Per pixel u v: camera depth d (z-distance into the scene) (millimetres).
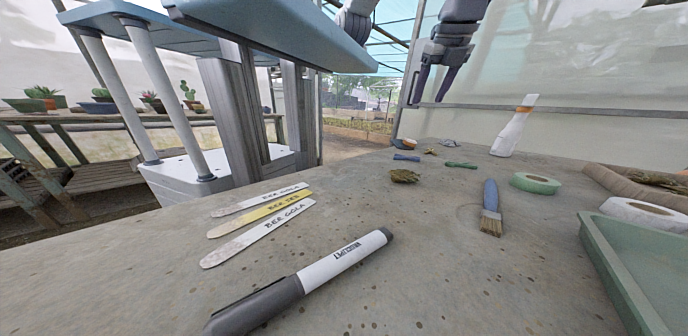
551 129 699
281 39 345
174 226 170
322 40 339
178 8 251
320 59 489
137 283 117
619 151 610
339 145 3182
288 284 108
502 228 193
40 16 1073
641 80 542
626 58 547
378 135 3548
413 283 127
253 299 100
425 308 112
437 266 142
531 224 203
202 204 207
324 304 111
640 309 92
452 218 206
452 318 107
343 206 218
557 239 181
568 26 598
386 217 201
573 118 653
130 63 1374
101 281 118
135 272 125
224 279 123
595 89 601
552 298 122
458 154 505
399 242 165
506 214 220
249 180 533
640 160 588
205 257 137
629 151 597
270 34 322
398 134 1153
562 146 695
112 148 1477
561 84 646
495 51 731
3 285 112
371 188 270
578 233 183
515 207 238
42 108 858
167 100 419
